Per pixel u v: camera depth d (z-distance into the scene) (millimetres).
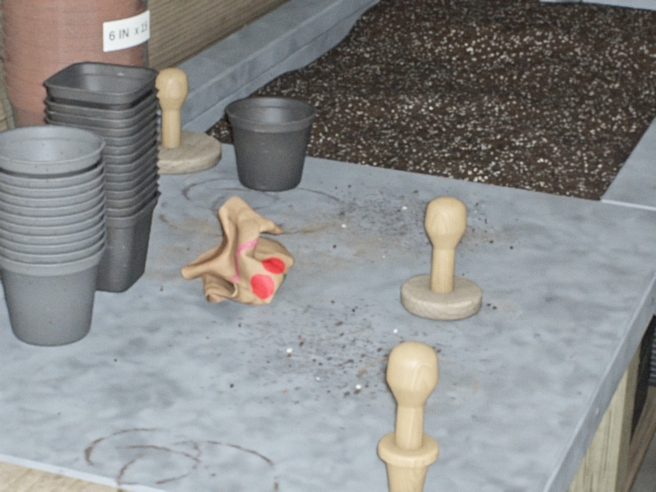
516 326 1653
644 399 2861
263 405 1482
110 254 1671
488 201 1973
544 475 1386
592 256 1827
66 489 1339
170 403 1480
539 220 1922
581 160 2252
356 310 1675
